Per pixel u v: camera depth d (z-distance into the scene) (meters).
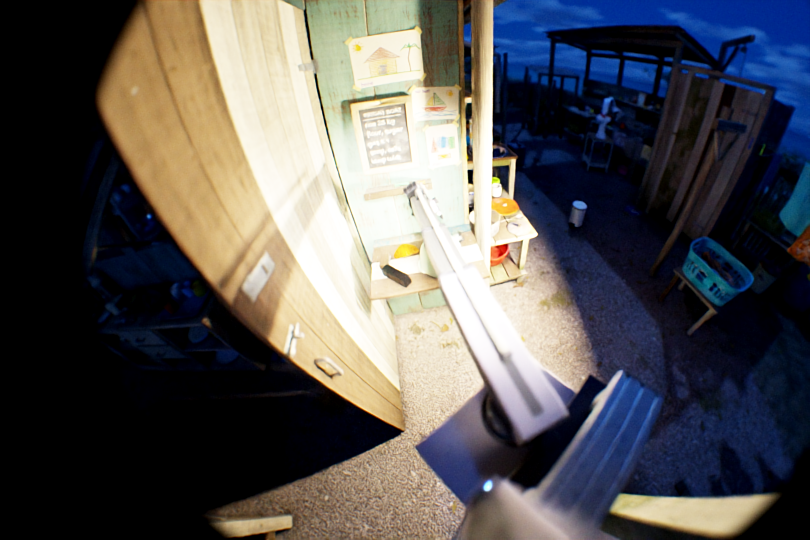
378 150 1.094
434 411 1.294
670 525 0.187
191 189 0.253
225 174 0.342
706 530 0.131
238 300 0.333
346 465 0.947
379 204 1.287
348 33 0.775
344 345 0.791
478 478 0.334
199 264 0.255
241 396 1.121
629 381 0.368
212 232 0.296
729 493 0.608
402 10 0.788
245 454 0.825
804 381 0.936
